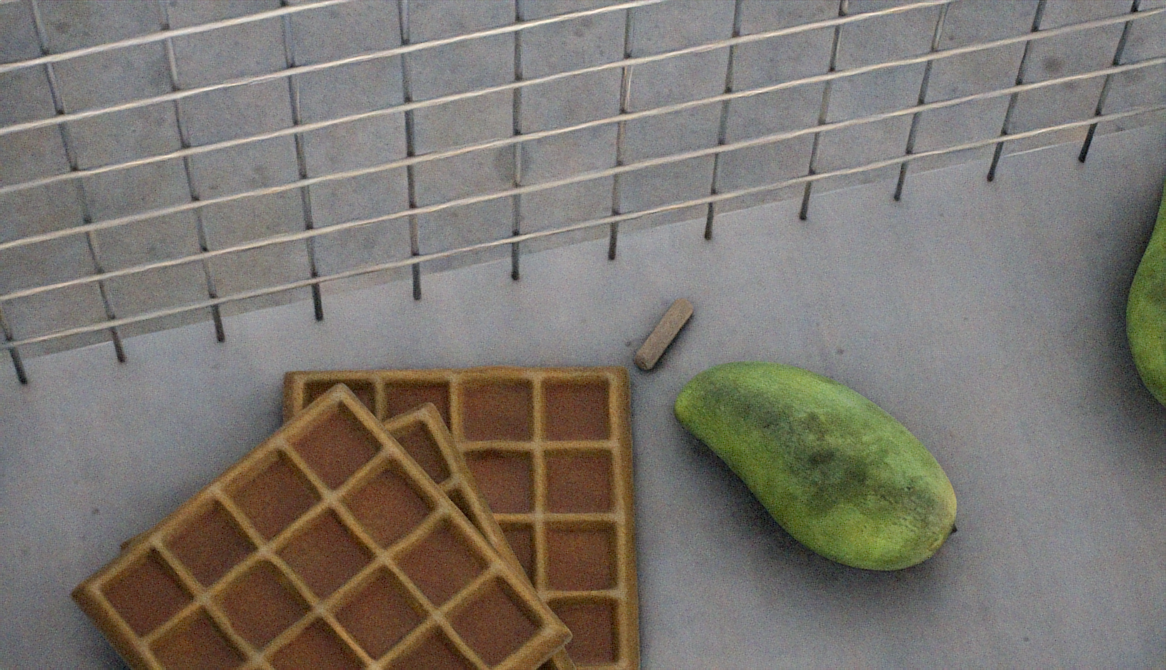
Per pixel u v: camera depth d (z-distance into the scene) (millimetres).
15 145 1782
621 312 1536
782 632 1468
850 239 1556
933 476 1446
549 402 1503
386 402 1497
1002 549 1489
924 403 1520
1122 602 1479
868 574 1482
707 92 1807
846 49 1821
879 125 1801
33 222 1761
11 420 1504
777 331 1534
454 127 1793
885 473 1438
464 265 1757
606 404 1500
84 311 1739
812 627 1470
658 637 1466
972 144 1522
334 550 1436
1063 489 1502
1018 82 1482
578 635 1454
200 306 1476
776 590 1477
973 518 1495
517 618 1424
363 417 1457
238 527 1435
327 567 1432
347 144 1787
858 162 1790
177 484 1492
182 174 1776
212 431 1504
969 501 1499
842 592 1477
